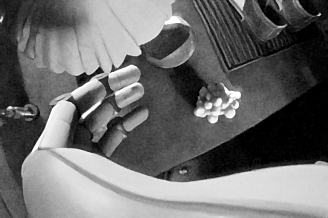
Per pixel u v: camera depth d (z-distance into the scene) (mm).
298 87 448
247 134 1417
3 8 193
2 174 303
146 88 367
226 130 398
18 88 317
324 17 490
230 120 400
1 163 304
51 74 332
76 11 185
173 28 312
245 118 408
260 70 421
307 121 1573
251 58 408
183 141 378
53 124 73
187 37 294
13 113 242
